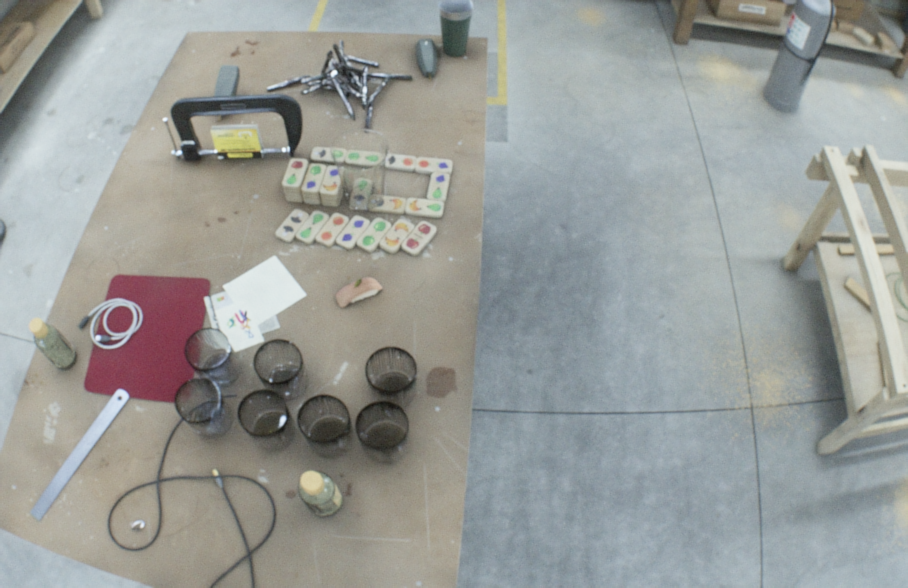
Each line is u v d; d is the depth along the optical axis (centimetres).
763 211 235.2
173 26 332.4
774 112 274.5
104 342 118.0
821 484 157.1
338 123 158.4
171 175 148.7
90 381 111.9
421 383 112.9
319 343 118.8
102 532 91.3
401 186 144.3
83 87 301.6
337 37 182.4
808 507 152.7
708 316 205.6
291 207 141.2
